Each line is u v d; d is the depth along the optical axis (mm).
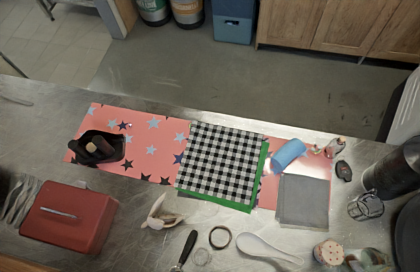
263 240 668
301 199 715
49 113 911
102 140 724
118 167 803
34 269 528
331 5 1652
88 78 2161
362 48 1876
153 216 705
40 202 697
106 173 801
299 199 716
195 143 815
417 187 584
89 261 696
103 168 805
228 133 822
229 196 737
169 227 719
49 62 2268
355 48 1891
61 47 2335
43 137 871
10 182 809
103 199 689
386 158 629
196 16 2218
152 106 895
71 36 2387
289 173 746
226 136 818
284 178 739
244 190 741
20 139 874
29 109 924
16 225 746
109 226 720
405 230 672
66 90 950
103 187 782
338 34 1832
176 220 701
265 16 1839
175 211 737
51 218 677
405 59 1870
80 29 2419
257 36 2036
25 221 678
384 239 670
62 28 2440
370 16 1662
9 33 2460
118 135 812
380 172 644
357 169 753
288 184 734
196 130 825
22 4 2631
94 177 798
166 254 690
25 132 884
